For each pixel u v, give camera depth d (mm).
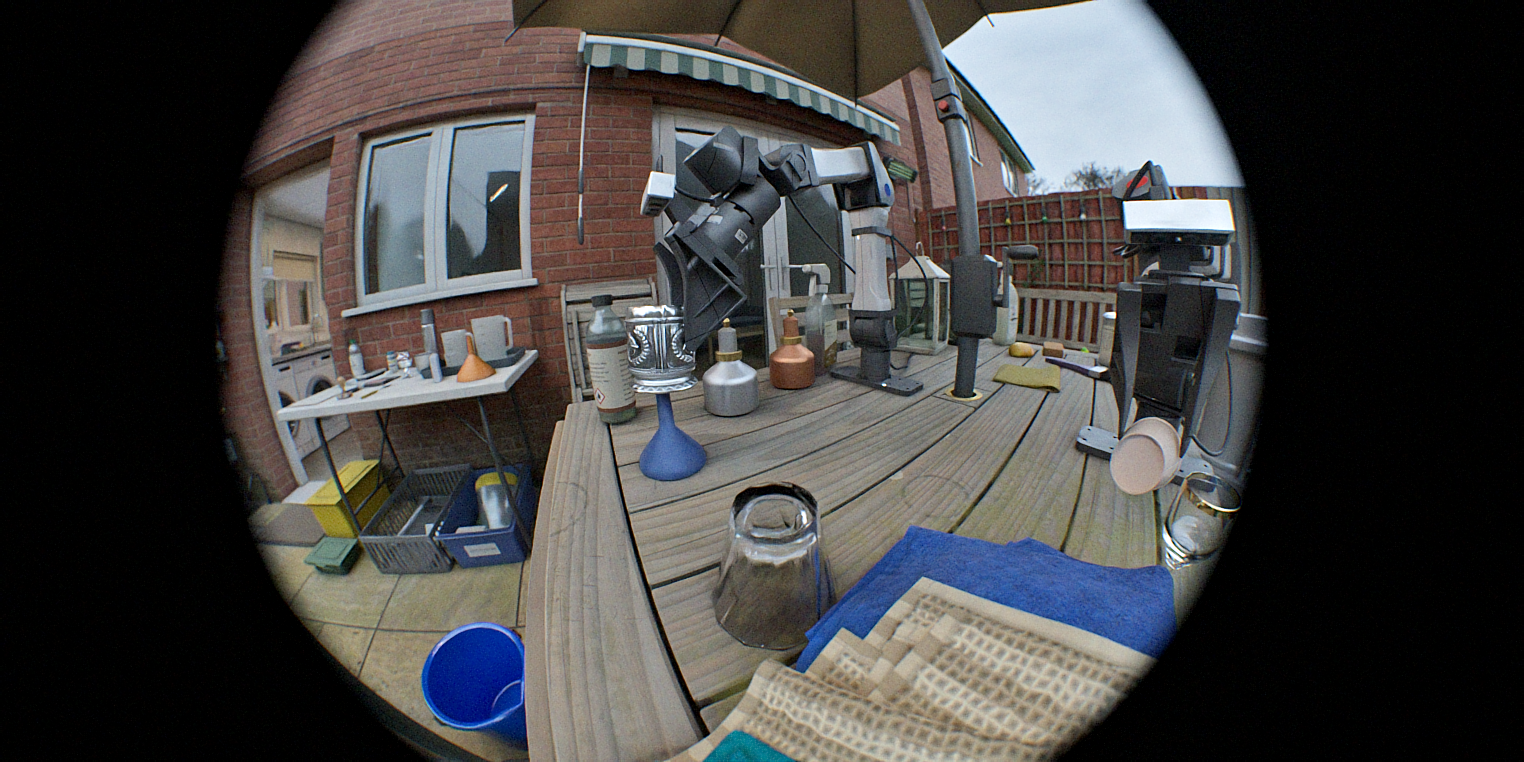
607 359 434
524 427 1191
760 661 114
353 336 769
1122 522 108
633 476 316
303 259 1141
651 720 75
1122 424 116
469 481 1009
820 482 290
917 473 276
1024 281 1720
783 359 575
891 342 522
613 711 77
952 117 365
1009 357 640
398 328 912
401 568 541
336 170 562
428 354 845
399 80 632
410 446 963
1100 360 462
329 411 414
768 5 843
